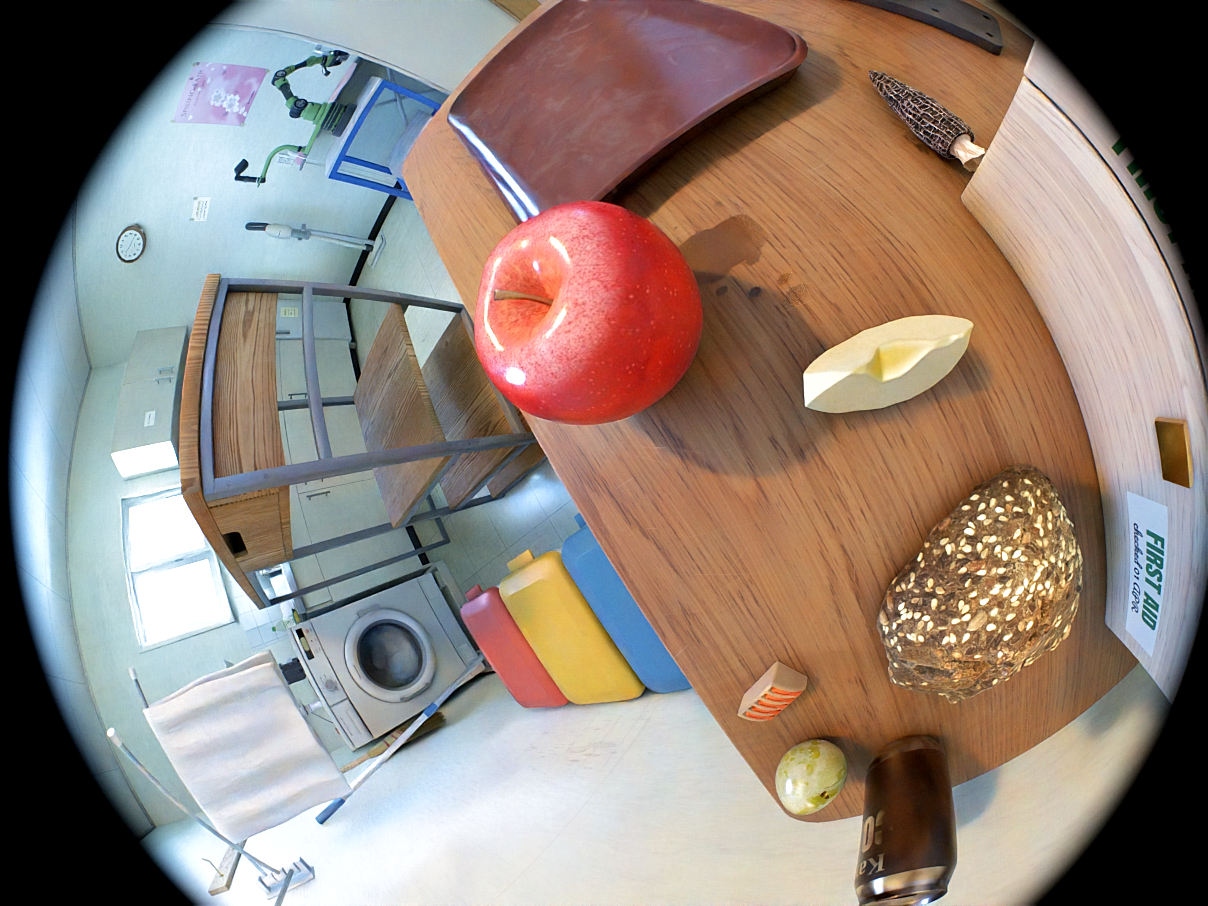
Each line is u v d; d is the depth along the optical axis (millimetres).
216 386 294
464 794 442
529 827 306
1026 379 69
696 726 418
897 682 104
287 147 524
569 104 144
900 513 112
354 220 1486
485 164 171
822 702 137
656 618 182
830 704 134
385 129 1039
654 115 122
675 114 117
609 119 135
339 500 1427
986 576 69
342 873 158
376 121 949
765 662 152
